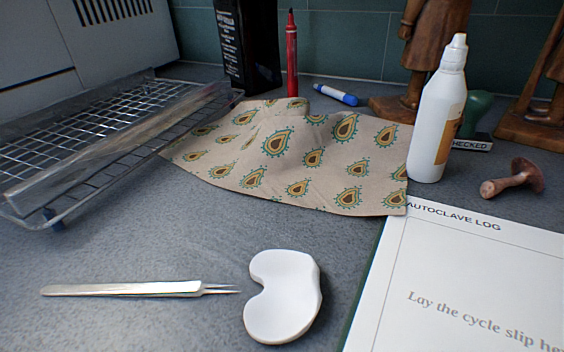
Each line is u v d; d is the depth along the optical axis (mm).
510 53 476
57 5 476
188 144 415
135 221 298
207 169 363
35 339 207
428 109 287
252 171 344
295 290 214
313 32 586
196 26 689
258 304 211
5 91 442
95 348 201
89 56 537
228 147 402
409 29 387
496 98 502
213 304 223
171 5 687
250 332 196
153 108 525
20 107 461
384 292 213
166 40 681
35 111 405
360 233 274
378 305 205
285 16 592
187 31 706
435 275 222
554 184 319
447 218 268
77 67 523
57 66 495
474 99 341
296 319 201
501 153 370
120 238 280
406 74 556
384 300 208
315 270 220
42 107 413
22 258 266
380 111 452
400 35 398
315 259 253
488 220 264
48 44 477
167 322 214
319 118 363
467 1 364
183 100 415
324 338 201
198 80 636
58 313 222
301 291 212
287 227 283
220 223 291
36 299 232
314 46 600
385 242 249
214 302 225
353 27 551
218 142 415
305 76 630
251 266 236
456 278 219
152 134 378
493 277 219
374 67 573
